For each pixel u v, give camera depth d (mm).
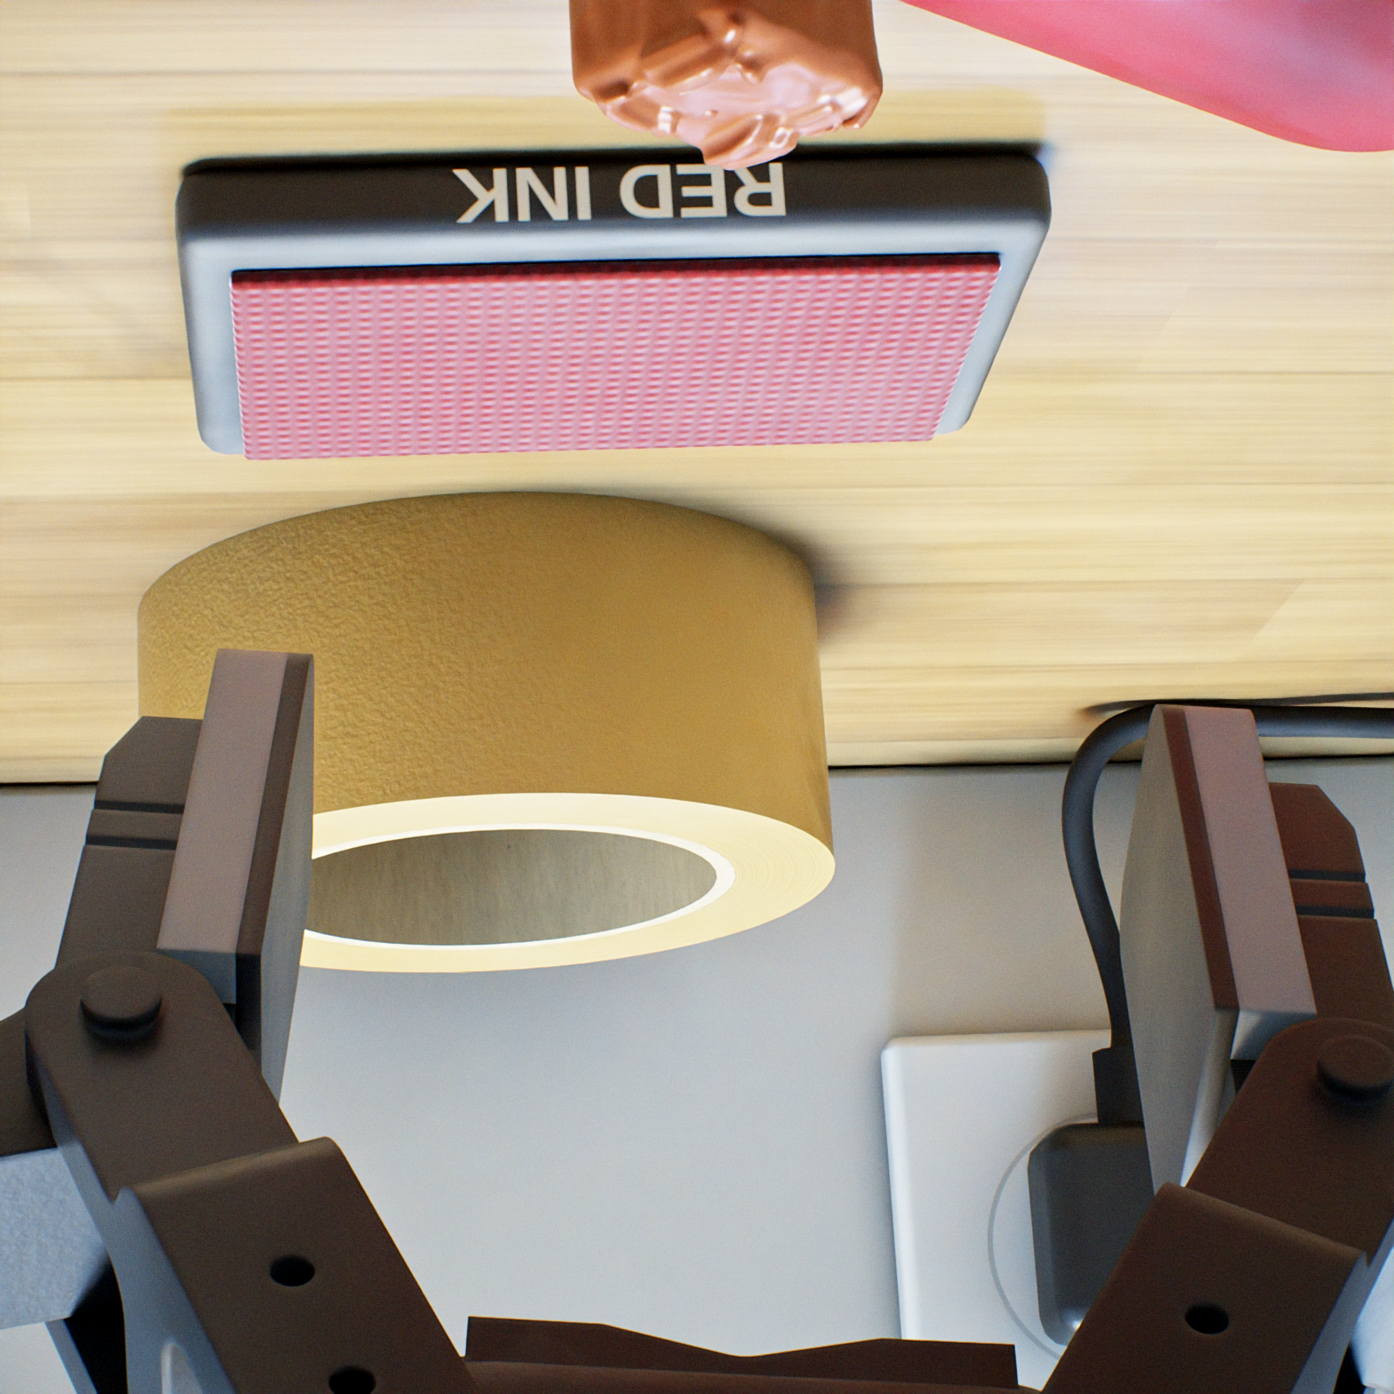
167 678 575
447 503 554
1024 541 592
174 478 541
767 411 491
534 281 445
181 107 425
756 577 576
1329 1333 198
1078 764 680
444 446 496
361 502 556
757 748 565
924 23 417
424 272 443
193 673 567
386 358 465
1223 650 656
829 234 445
